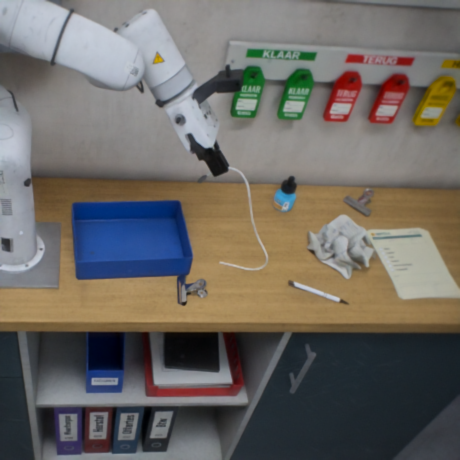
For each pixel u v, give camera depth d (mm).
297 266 1323
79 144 1377
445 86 1288
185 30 1177
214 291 1253
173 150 1408
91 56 859
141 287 1242
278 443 1744
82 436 1841
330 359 1383
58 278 1226
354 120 1373
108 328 1195
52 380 1540
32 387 1402
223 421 1828
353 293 1286
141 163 1433
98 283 1238
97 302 1205
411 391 1535
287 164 1463
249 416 1593
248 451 1777
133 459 1808
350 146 1432
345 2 1153
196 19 1161
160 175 1466
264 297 1255
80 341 1627
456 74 1276
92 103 1294
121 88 903
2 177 1030
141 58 895
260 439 1714
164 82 971
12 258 1207
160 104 1000
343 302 1258
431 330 1274
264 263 1320
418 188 1555
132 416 1621
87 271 1219
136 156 1415
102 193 1420
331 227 1354
